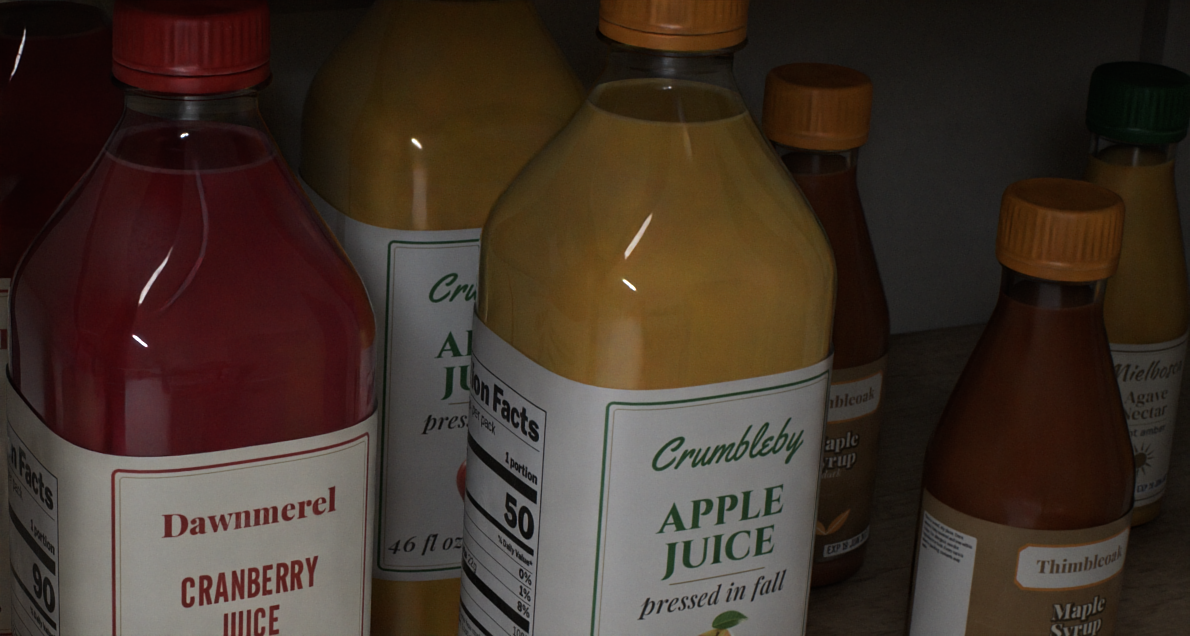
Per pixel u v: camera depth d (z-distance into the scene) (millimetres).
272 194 695
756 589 770
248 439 693
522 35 860
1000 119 1214
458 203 854
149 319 679
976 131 1212
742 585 767
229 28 678
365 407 711
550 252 742
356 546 722
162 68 680
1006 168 1225
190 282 682
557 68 864
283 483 701
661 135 733
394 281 862
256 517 702
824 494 962
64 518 704
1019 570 828
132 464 687
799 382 751
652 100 757
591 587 757
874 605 971
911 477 1078
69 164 805
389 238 857
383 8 869
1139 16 1222
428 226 855
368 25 874
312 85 896
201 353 681
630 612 758
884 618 962
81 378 685
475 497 798
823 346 756
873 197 1204
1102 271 809
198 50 677
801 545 775
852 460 962
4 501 835
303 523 708
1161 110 975
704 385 737
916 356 1202
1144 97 974
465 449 886
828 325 755
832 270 752
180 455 687
